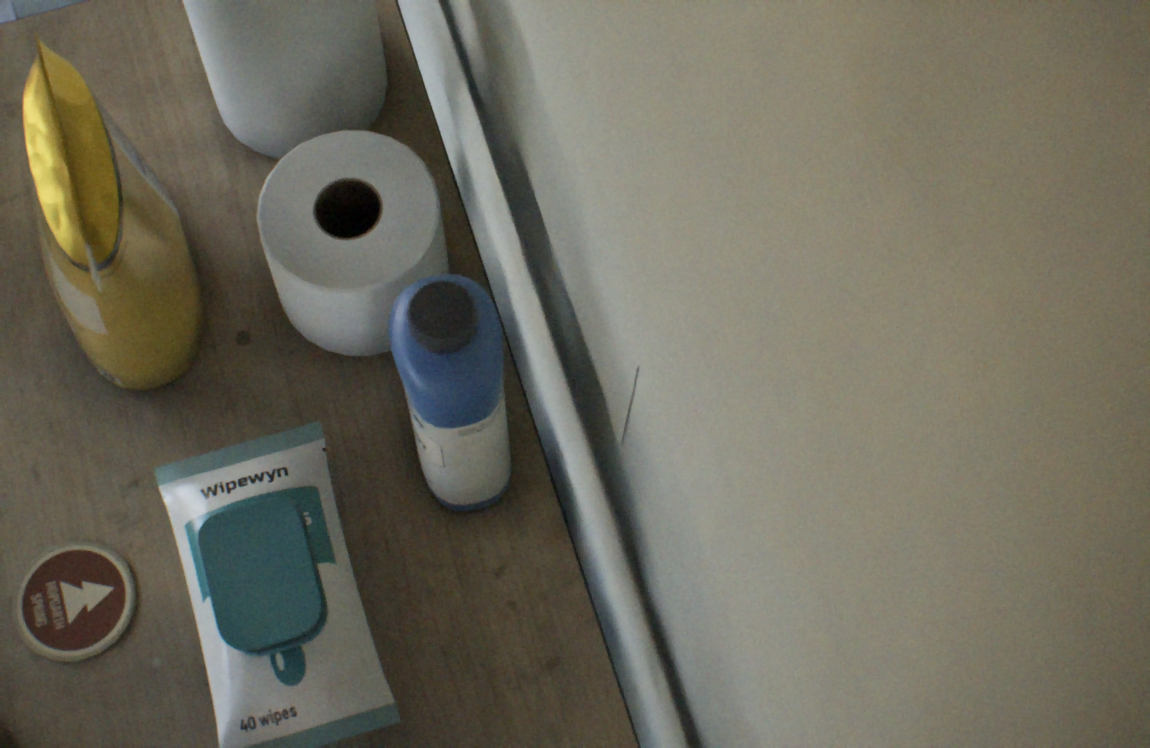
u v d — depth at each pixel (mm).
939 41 466
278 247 1267
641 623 1403
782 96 626
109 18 1458
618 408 1175
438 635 1263
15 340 1352
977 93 453
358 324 1296
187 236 1383
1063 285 433
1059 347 443
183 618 1270
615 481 1304
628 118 877
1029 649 538
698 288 832
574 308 1231
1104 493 439
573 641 1260
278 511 1232
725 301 796
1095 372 429
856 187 581
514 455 1312
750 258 748
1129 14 377
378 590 1276
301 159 1293
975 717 593
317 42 1284
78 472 1312
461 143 1737
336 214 1320
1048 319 445
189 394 1334
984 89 448
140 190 1234
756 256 696
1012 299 462
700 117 767
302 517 1238
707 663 1109
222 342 1349
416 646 1260
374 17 1346
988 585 556
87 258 1135
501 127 1392
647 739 1564
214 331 1353
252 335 1351
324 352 1345
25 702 1249
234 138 1415
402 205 1278
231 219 1388
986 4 437
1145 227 391
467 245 1377
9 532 1296
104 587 1277
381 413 1326
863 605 716
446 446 1188
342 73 1332
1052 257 435
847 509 707
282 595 1210
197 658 1259
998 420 487
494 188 1555
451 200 1391
